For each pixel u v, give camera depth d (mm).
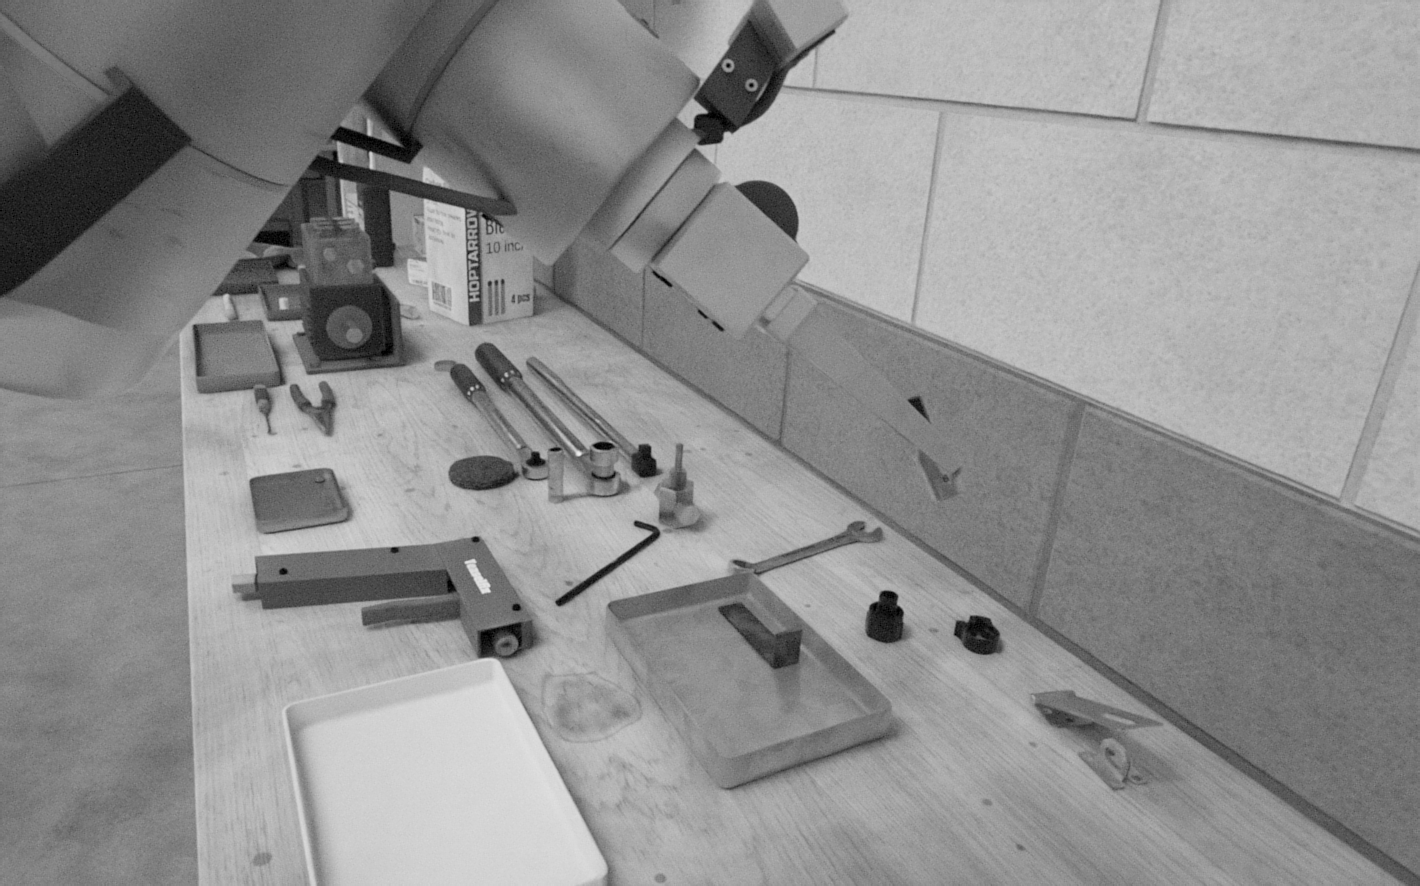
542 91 327
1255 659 689
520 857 588
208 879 561
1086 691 789
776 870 594
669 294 1488
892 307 1007
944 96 896
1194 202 685
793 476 1170
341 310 1424
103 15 228
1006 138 835
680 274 355
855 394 394
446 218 1677
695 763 681
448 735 689
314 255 1392
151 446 3303
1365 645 618
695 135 374
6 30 227
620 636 793
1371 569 609
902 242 979
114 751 1900
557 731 705
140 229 255
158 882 1613
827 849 613
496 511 1034
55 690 2062
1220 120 658
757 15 349
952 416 947
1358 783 634
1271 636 676
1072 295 794
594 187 338
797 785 666
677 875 586
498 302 1737
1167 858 621
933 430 404
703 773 672
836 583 933
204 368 1407
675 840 612
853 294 1065
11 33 227
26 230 234
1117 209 744
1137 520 766
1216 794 680
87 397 284
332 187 4607
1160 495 744
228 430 1200
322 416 1230
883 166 990
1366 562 611
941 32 888
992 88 841
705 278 356
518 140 333
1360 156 585
